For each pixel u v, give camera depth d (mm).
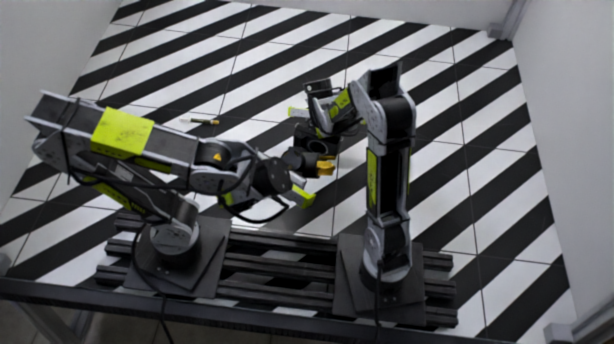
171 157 762
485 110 1419
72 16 1333
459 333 1017
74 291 1028
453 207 1207
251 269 1050
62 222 1121
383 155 868
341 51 1542
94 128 745
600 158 1039
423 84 1471
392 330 1016
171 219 887
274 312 1024
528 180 1272
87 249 1084
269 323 1010
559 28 1297
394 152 874
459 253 1131
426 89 1459
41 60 1213
